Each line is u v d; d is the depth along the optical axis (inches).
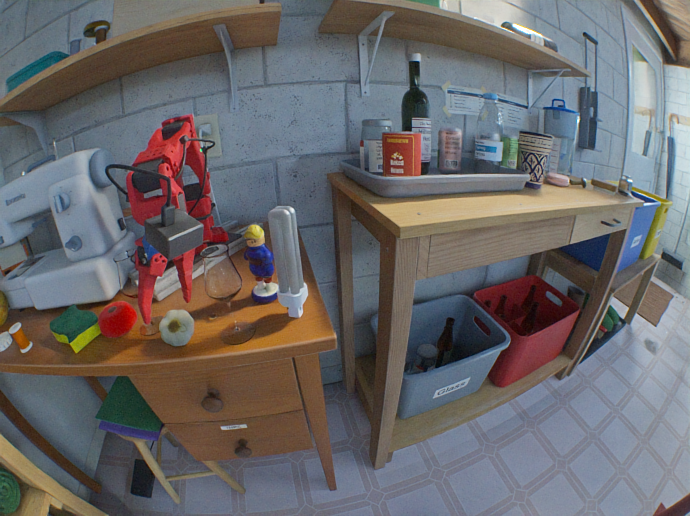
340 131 27.92
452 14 16.88
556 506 18.43
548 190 21.71
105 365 10.66
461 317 38.19
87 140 20.65
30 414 16.42
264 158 27.28
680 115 34.10
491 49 23.64
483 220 14.77
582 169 39.09
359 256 34.96
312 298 16.03
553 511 18.00
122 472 25.15
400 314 17.74
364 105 27.17
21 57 12.11
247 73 23.00
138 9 11.55
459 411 31.29
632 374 31.56
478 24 17.57
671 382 24.83
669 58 30.64
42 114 16.87
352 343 37.36
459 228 14.56
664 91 37.18
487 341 32.58
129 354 11.53
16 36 10.16
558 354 35.52
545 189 22.03
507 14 24.37
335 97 26.20
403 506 24.56
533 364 33.00
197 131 24.02
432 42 24.68
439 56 26.13
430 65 26.47
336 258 33.27
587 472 20.57
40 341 11.24
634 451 18.95
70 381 26.76
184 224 8.84
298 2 20.62
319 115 26.68
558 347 33.89
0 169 16.37
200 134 21.93
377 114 27.90
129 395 20.27
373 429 27.08
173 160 10.96
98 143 21.28
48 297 13.64
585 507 16.17
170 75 20.88
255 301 15.77
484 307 35.67
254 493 26.60
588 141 36.10
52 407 20.99
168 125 13.32
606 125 36.52
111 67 15.66
